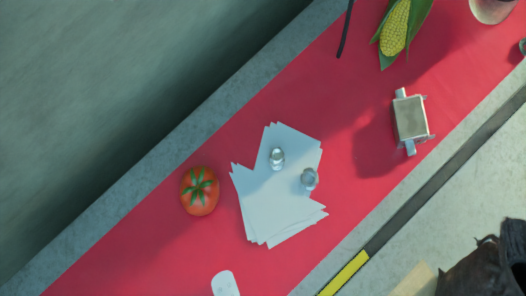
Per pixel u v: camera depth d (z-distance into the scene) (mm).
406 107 1091
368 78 1133
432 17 1157
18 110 946
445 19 1156
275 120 1117
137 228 1078
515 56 1143
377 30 1109
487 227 1082
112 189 1092
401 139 1081
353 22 1154
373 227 1081
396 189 1095
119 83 1090
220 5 1152
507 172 1102
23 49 863
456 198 1092
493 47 1146
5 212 1116
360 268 1084
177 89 1255
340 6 1161
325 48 1144
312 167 1097
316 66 1137
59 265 1066
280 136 1107
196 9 1103
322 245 1074
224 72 1354
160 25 1058
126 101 1148
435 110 1122
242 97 1126
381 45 1107
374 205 1088
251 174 1094
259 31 1339
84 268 1064
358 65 1138
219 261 1068
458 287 895
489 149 1109
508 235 792
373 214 1086
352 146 1108
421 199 1108
